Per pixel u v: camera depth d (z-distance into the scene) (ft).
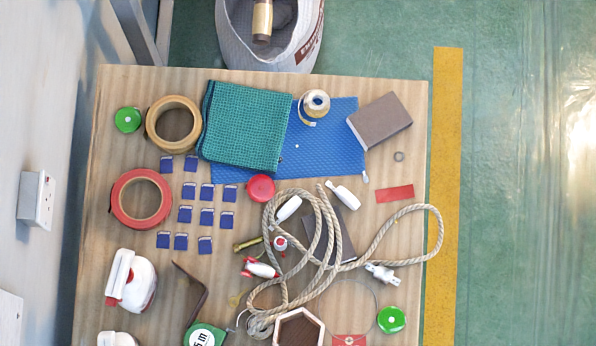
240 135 6.615
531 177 9.530
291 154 6.617
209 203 6.564
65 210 6.673
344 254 6.403
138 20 7.175
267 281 6.429
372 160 6.612
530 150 9.583
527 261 9.369
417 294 6.434
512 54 9.778
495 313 9.274
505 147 9.591
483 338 9.229
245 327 6.401
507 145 9.595
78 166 6.981
